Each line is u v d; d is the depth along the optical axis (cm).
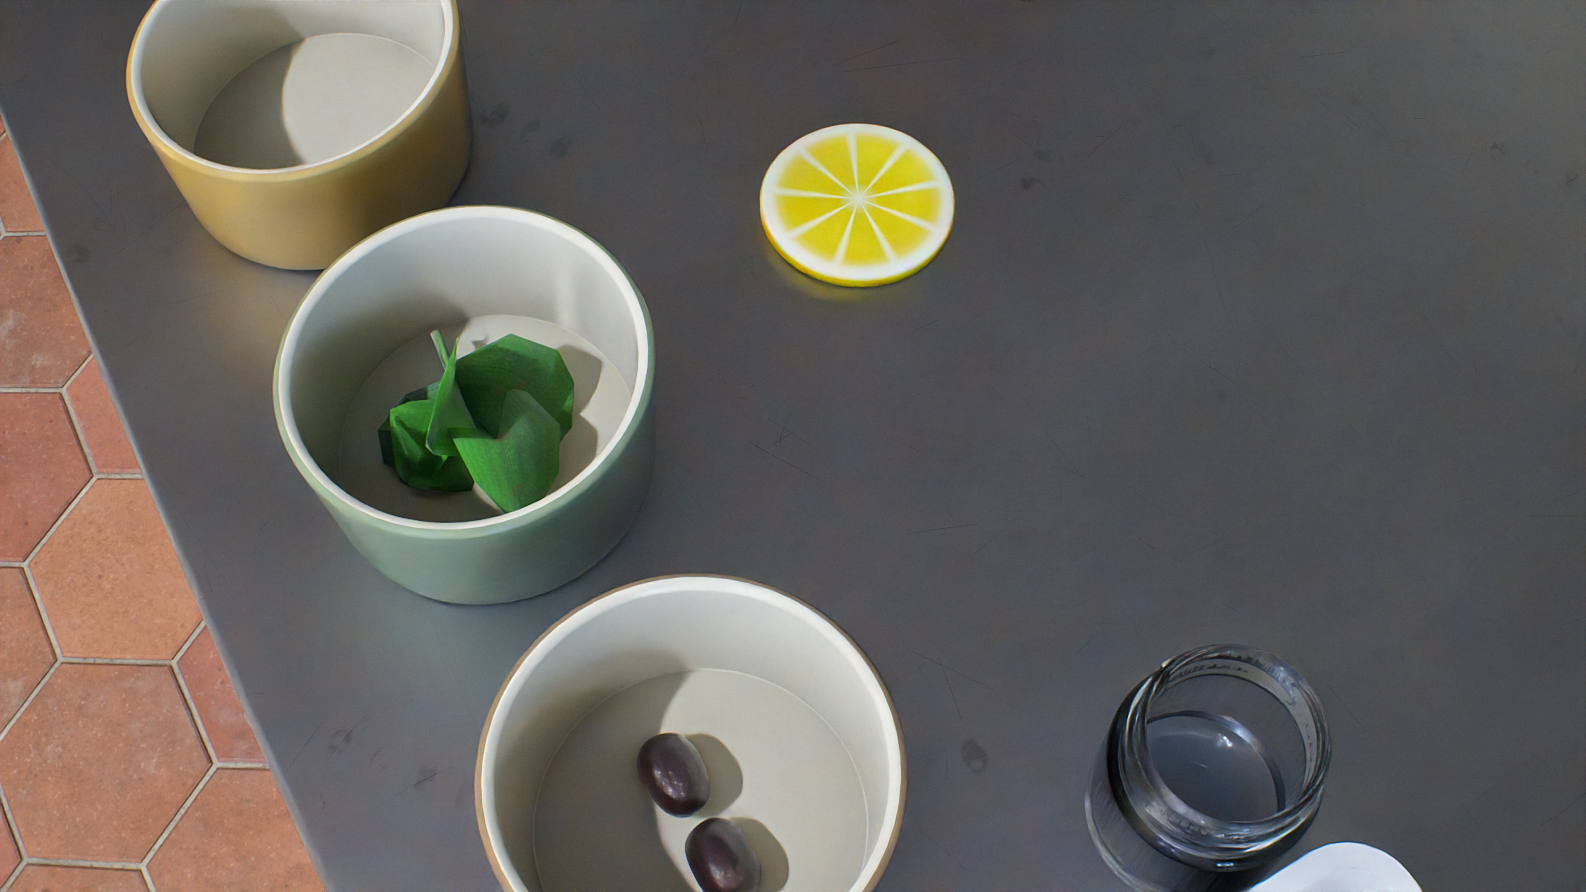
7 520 142.8
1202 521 43.6
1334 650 42.1
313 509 43.6
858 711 38.0
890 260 46.6
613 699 40.7
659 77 50.1
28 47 50.7
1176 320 46.4
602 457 39.1
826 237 46.9
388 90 48.9
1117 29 51.0
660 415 44.9
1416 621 42.4
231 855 130.0
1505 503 43.9
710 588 37.7
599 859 38.9
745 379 45.4
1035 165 48.7
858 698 37.6
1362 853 36.2
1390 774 40.6
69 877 128.9
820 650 38.0
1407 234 47.8
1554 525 43.6
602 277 42.0
